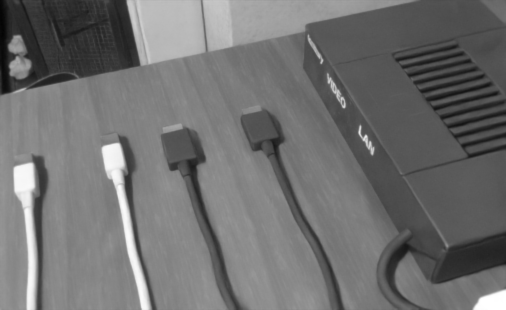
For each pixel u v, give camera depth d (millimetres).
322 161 403
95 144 420
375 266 347
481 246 313
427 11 439
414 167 338
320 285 340
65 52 1580
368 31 425
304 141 416
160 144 419
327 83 417
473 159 341
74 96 456
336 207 377
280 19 577
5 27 1665
